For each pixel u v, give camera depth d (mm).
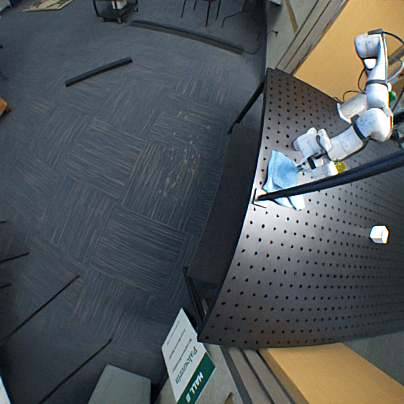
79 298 904
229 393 243
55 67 1835
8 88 1682
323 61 1108
